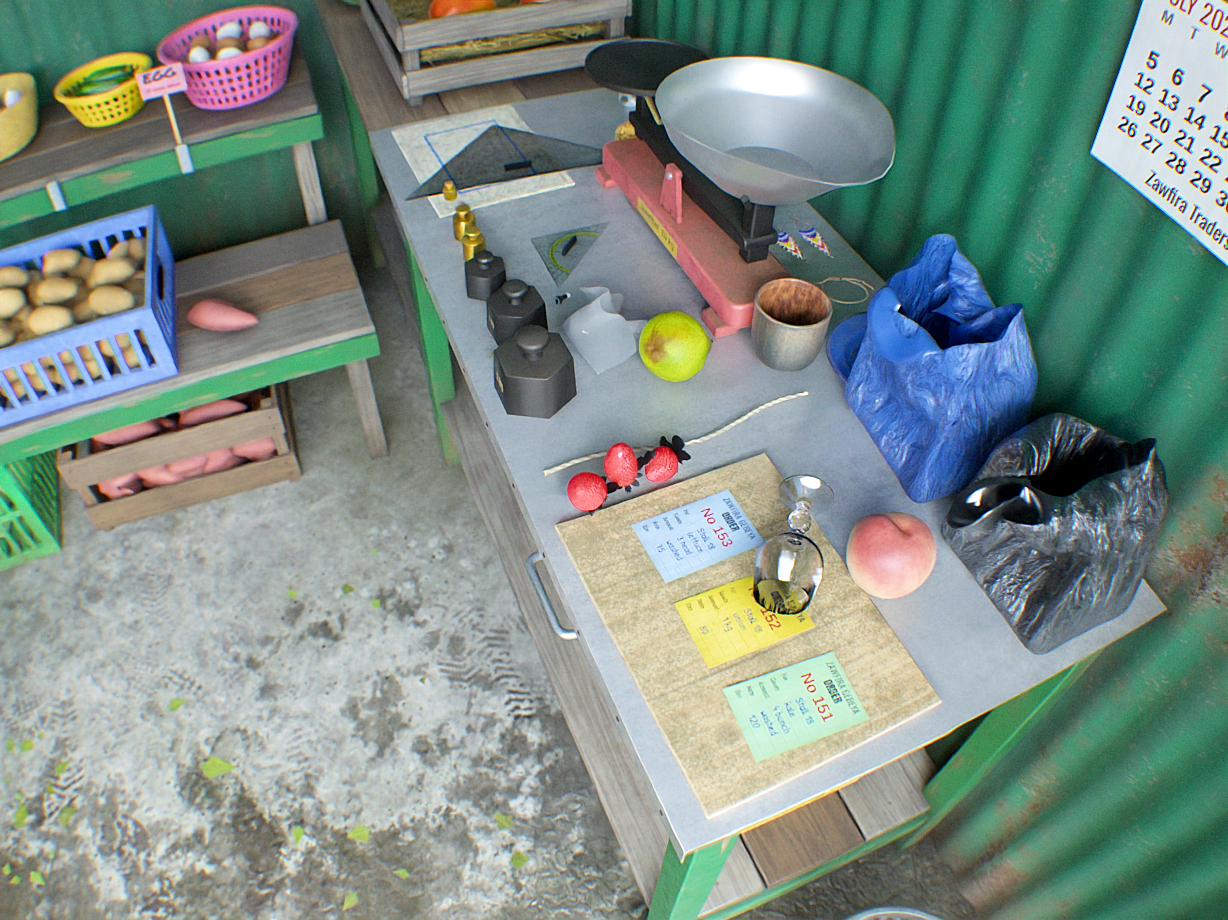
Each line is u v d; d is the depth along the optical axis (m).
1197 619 0.767
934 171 0.970
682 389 0.969
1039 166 0.817
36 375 1.431
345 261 1.760
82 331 1.387
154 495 1.743
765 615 0.776
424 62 1.440
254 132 1.643
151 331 1.451
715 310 1.026
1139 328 0.759
